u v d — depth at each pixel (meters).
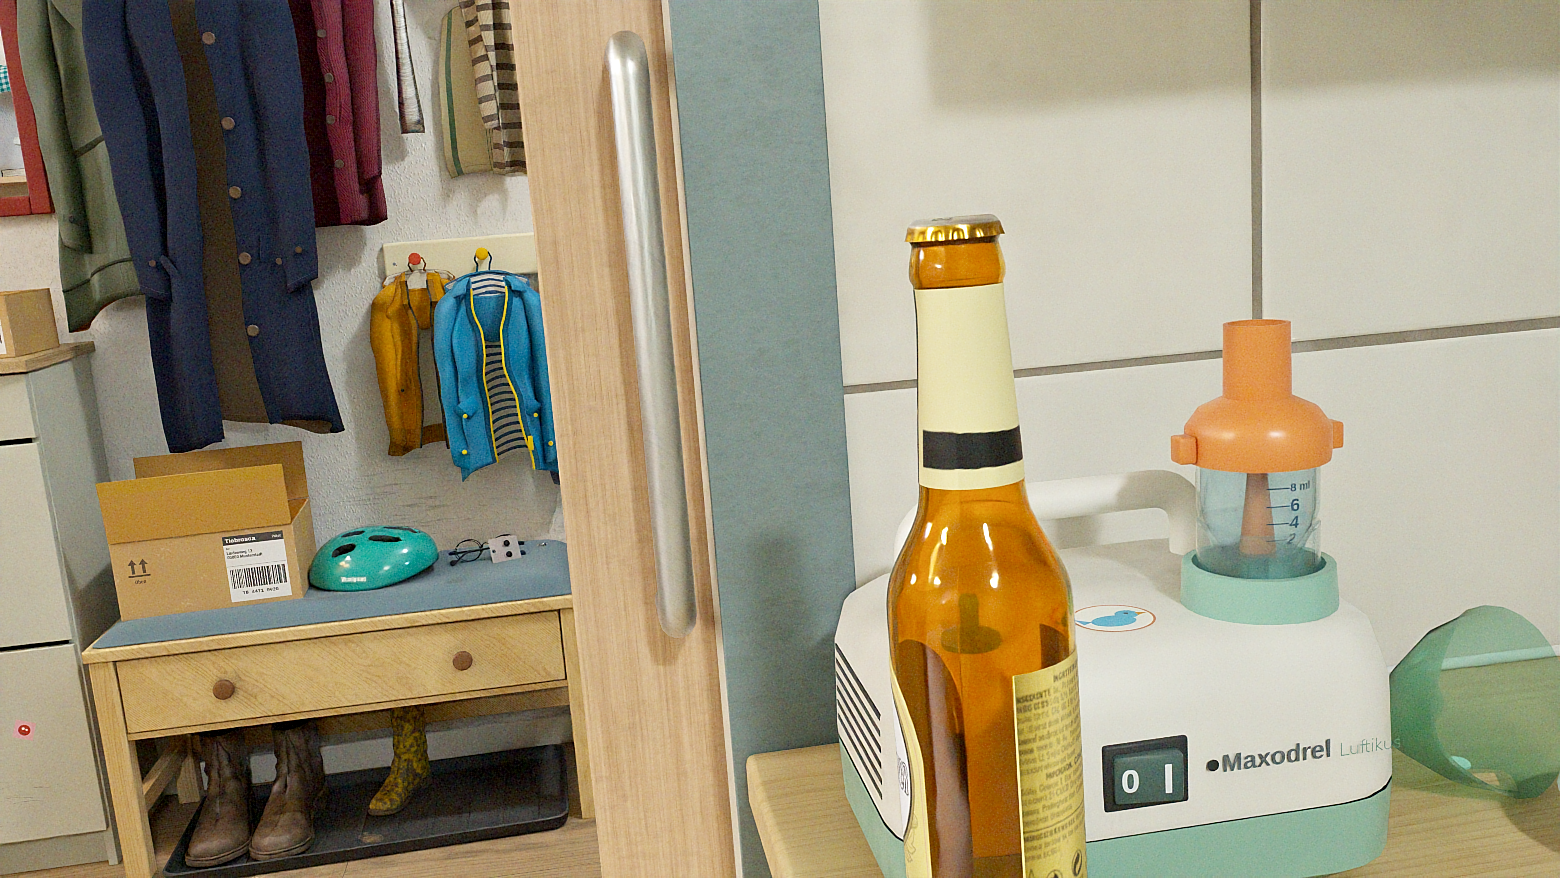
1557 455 0.621
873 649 0.444
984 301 0.329
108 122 2.238
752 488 0.557
